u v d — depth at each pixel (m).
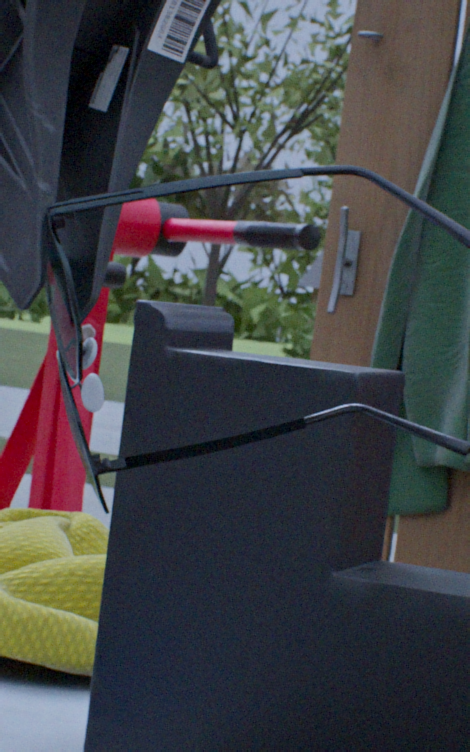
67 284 0.628
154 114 0.671
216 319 1.095
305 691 1.003
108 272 2.765
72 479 3.047
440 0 2.610
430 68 2.613
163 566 1.027
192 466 1.022
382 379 1.035
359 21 2.647
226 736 1.016
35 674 1.293
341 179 2.651
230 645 1.016
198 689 1.021
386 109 2.632
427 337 2.531
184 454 0.746
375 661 0.992
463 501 2.587
